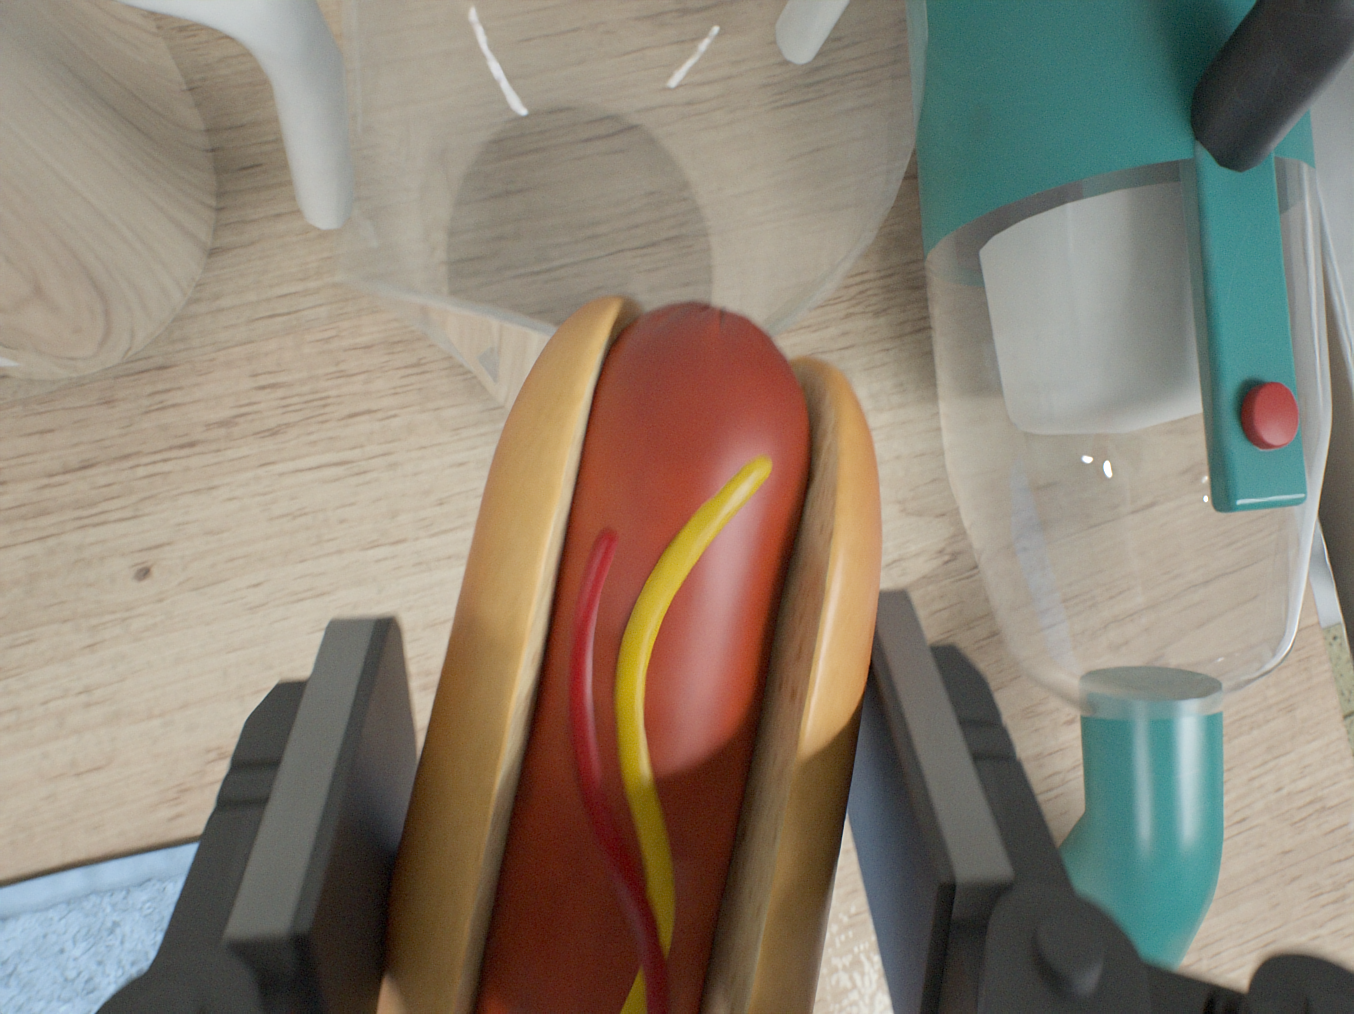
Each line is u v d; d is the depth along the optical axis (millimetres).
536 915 98
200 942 84
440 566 380
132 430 361
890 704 100
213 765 359
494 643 96
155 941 348
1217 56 298
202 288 369
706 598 94
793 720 97
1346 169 456
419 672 376
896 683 102
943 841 88
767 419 95
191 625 361
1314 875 450
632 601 94
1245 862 444
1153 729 340
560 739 98
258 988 81
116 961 345
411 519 379
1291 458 303
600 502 95
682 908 100
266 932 80
